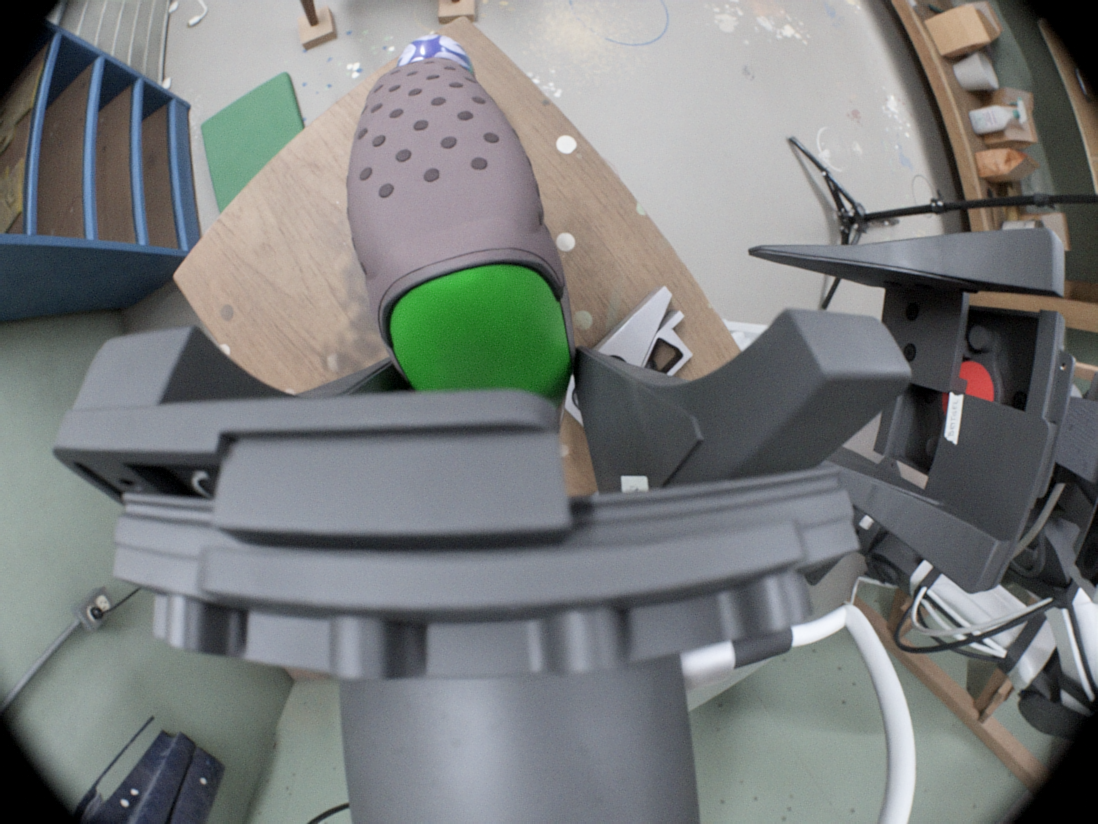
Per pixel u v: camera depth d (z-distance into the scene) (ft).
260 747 2.597
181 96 2.294
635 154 3.025
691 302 1.173
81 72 1.022
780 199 3.237
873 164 3.260
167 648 2.198
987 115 2.303
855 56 2.951
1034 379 0.255
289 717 3.138
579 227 1.092
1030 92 1.787
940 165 3.354
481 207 0.286
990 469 0.300
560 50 2.748
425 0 2.480
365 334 1.081
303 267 1.017
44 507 1.455
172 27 2.003
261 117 2.446
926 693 1.756
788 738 2.054
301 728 2.996
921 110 3.166
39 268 1.127
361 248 0.297
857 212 3.017
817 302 3.490
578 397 0.506
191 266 0.956
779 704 2.365
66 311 1.814
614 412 0.375
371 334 1.083
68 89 1.029
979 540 0.271
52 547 1.429
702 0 2.711
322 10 2.260
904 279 0.393
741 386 0.188
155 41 1.863
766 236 3.296
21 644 0.824
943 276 0.324
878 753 1.569
